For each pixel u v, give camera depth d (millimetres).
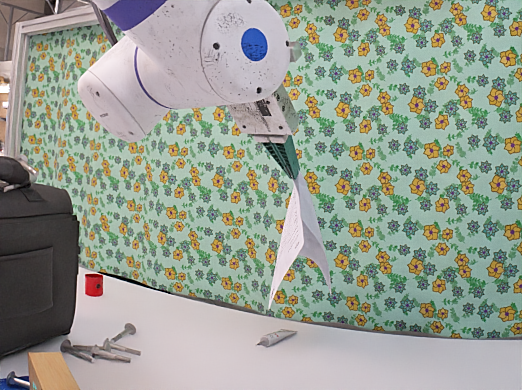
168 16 431
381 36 983
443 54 906
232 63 434
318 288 915
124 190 1287
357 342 765
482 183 789
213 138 1163
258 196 1060
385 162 911
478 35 865
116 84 535
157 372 640
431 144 879
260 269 1001
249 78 441
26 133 1566
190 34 437
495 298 713
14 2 8081
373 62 983
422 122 899
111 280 1171
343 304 890
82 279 1150
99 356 680
